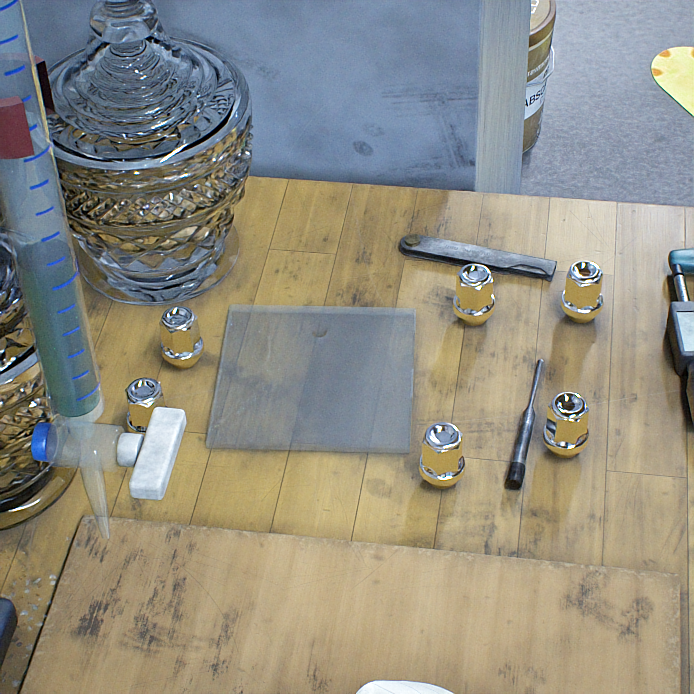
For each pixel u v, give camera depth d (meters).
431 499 0.795
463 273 0.869
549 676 0.702
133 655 0.717
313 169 1.052
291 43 0.983
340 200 0.975
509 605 0.731
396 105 1.004
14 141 0.431
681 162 2.417
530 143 2.445
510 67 1.472
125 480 0.811
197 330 0.859
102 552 0.762
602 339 0.877
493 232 0.948
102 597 0.742
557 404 0.794
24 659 0.732
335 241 0.946
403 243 0.933
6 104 0.423
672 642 0.713
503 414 0.837
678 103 2.531
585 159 2.430
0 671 0.727
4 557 0.777
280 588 0.743
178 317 0.853
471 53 0.968
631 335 0.878
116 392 0.858
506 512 0.788
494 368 0.863
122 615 0.734
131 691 0.703
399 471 0.810
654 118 2.503
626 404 0.840
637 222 0.950
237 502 0.798
